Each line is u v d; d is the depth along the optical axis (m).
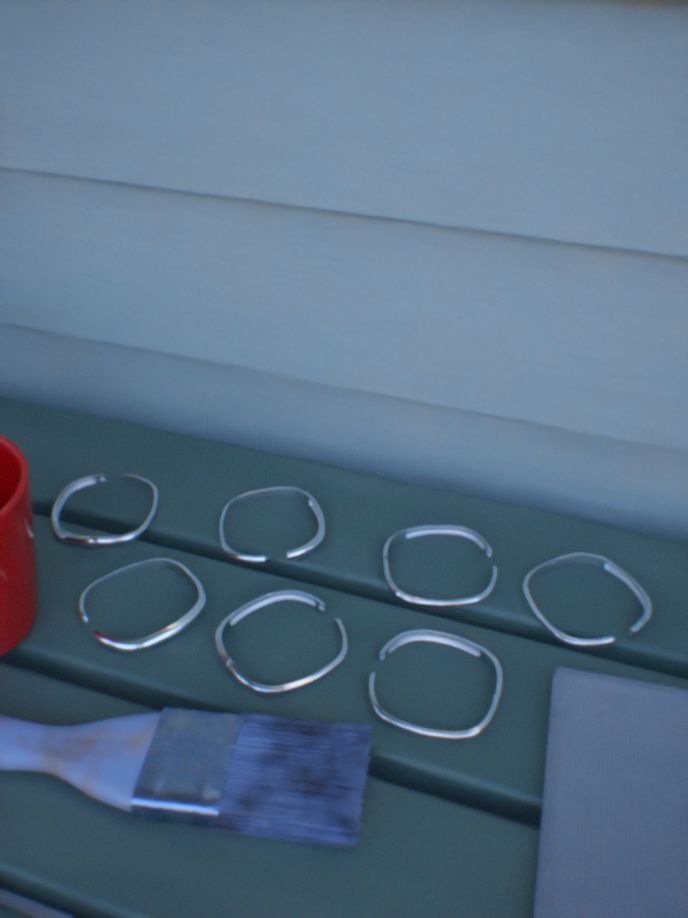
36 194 0.581
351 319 0.550
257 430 0.629
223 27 0.477
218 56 0.486
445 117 0.462
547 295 0.501
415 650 0.457
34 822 0.383
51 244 0.597
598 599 0.484
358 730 0.402
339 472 0.574
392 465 0.605
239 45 0.479
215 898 0.357
